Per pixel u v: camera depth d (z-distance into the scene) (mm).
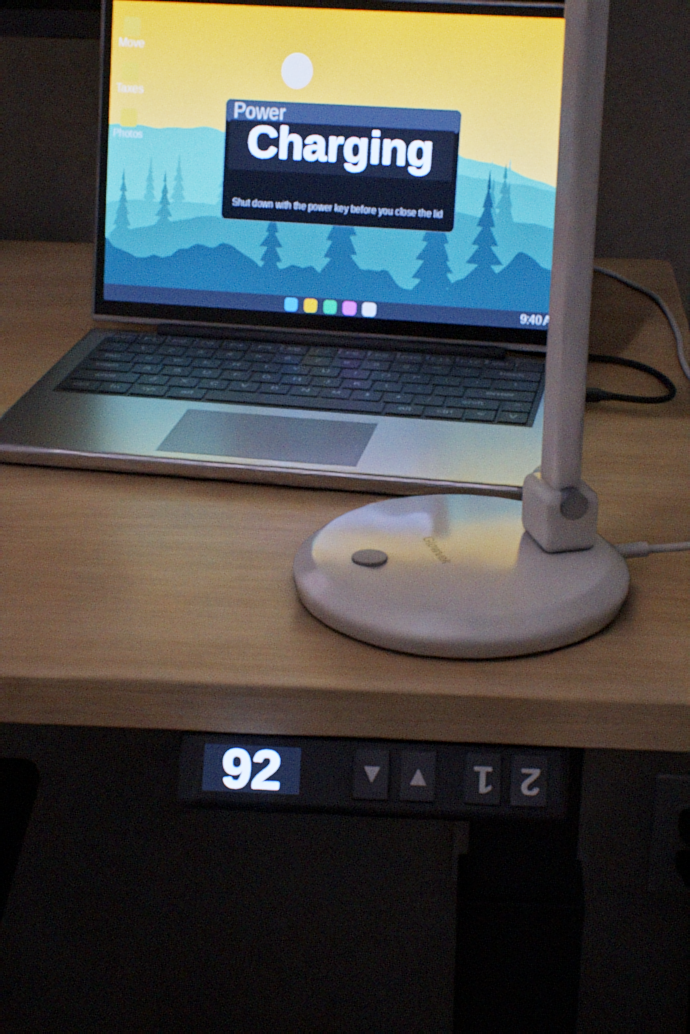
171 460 1077
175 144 1259
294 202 1251
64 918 1818
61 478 1082
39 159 1552
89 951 1830
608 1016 1819
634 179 1526
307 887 1788
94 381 1186
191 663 883
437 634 882
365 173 1240
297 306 1260
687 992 1803
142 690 871
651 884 1756
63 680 872
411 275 1244
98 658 887
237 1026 1851
